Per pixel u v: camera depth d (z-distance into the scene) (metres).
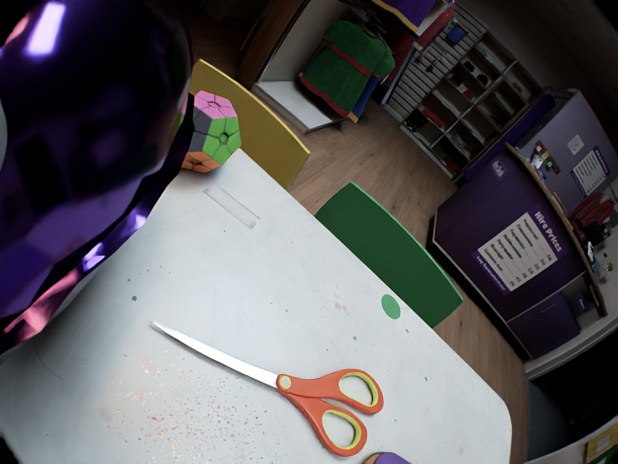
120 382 0.130
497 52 2.808
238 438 0.151
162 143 0.100
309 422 0.183
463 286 1.887
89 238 0.070
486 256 1.668
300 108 1.904
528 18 2.261
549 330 1.641
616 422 0.610
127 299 0.161
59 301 0.058
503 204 1.469
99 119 0.057
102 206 0.071
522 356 1.915
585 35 1.378
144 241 0.192
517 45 2.602
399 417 0.227
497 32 2.648
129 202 0.087
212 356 0.170
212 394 0.160
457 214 1.733
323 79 1.917
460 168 3.633
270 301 0.229
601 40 1.072
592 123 1.802
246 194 0.286
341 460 0.175
